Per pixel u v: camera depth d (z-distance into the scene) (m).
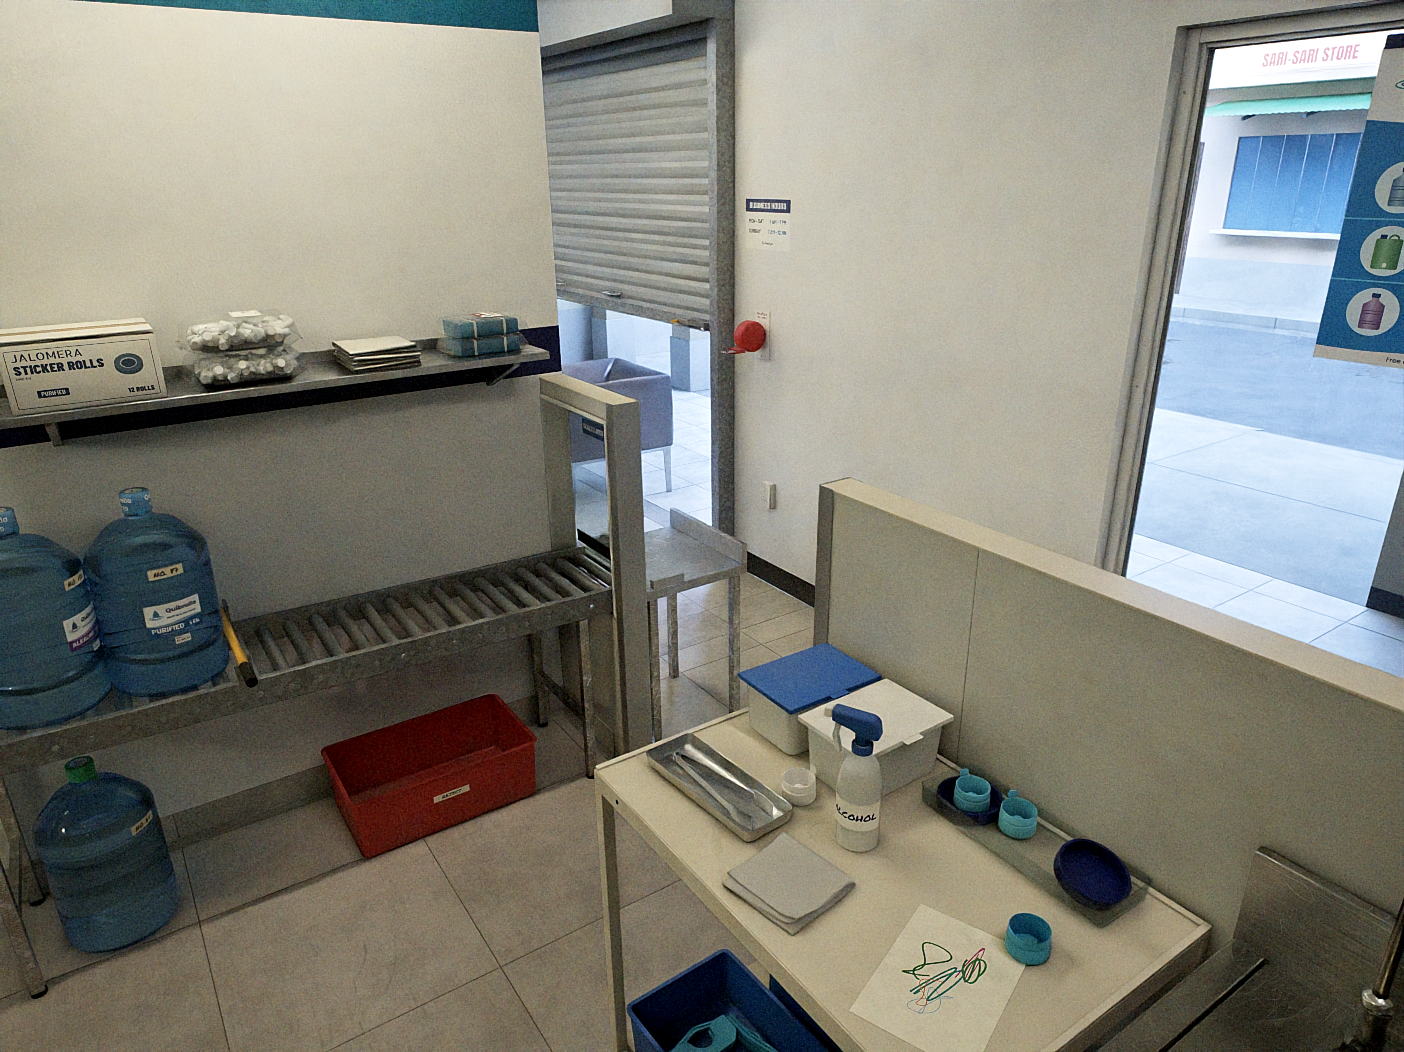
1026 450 3.040
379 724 3.005
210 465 2.497
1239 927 1.312
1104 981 1.283
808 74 3.490
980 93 2.894
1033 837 1.559
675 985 2.009
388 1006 2.211
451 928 2.436
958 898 1.432
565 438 3.059
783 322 3.924
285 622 2.676
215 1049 2.108
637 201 4.543
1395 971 1.078
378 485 2.770
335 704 2.900
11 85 2.044
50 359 2.027
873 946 1.346
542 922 2.451
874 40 3.194
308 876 2.624
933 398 3.323
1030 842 1.548
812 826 1.593
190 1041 2.129
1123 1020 1.557
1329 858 1.215
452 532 2.948
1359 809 1.170
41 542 2.332
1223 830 1.331
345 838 2.772
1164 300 2.622
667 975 2.284
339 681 2.443
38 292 2.179
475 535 2.996
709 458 6.358
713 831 1.585
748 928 1.383
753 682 1.812
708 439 6.805
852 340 3.602
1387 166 2.032
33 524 2.311
